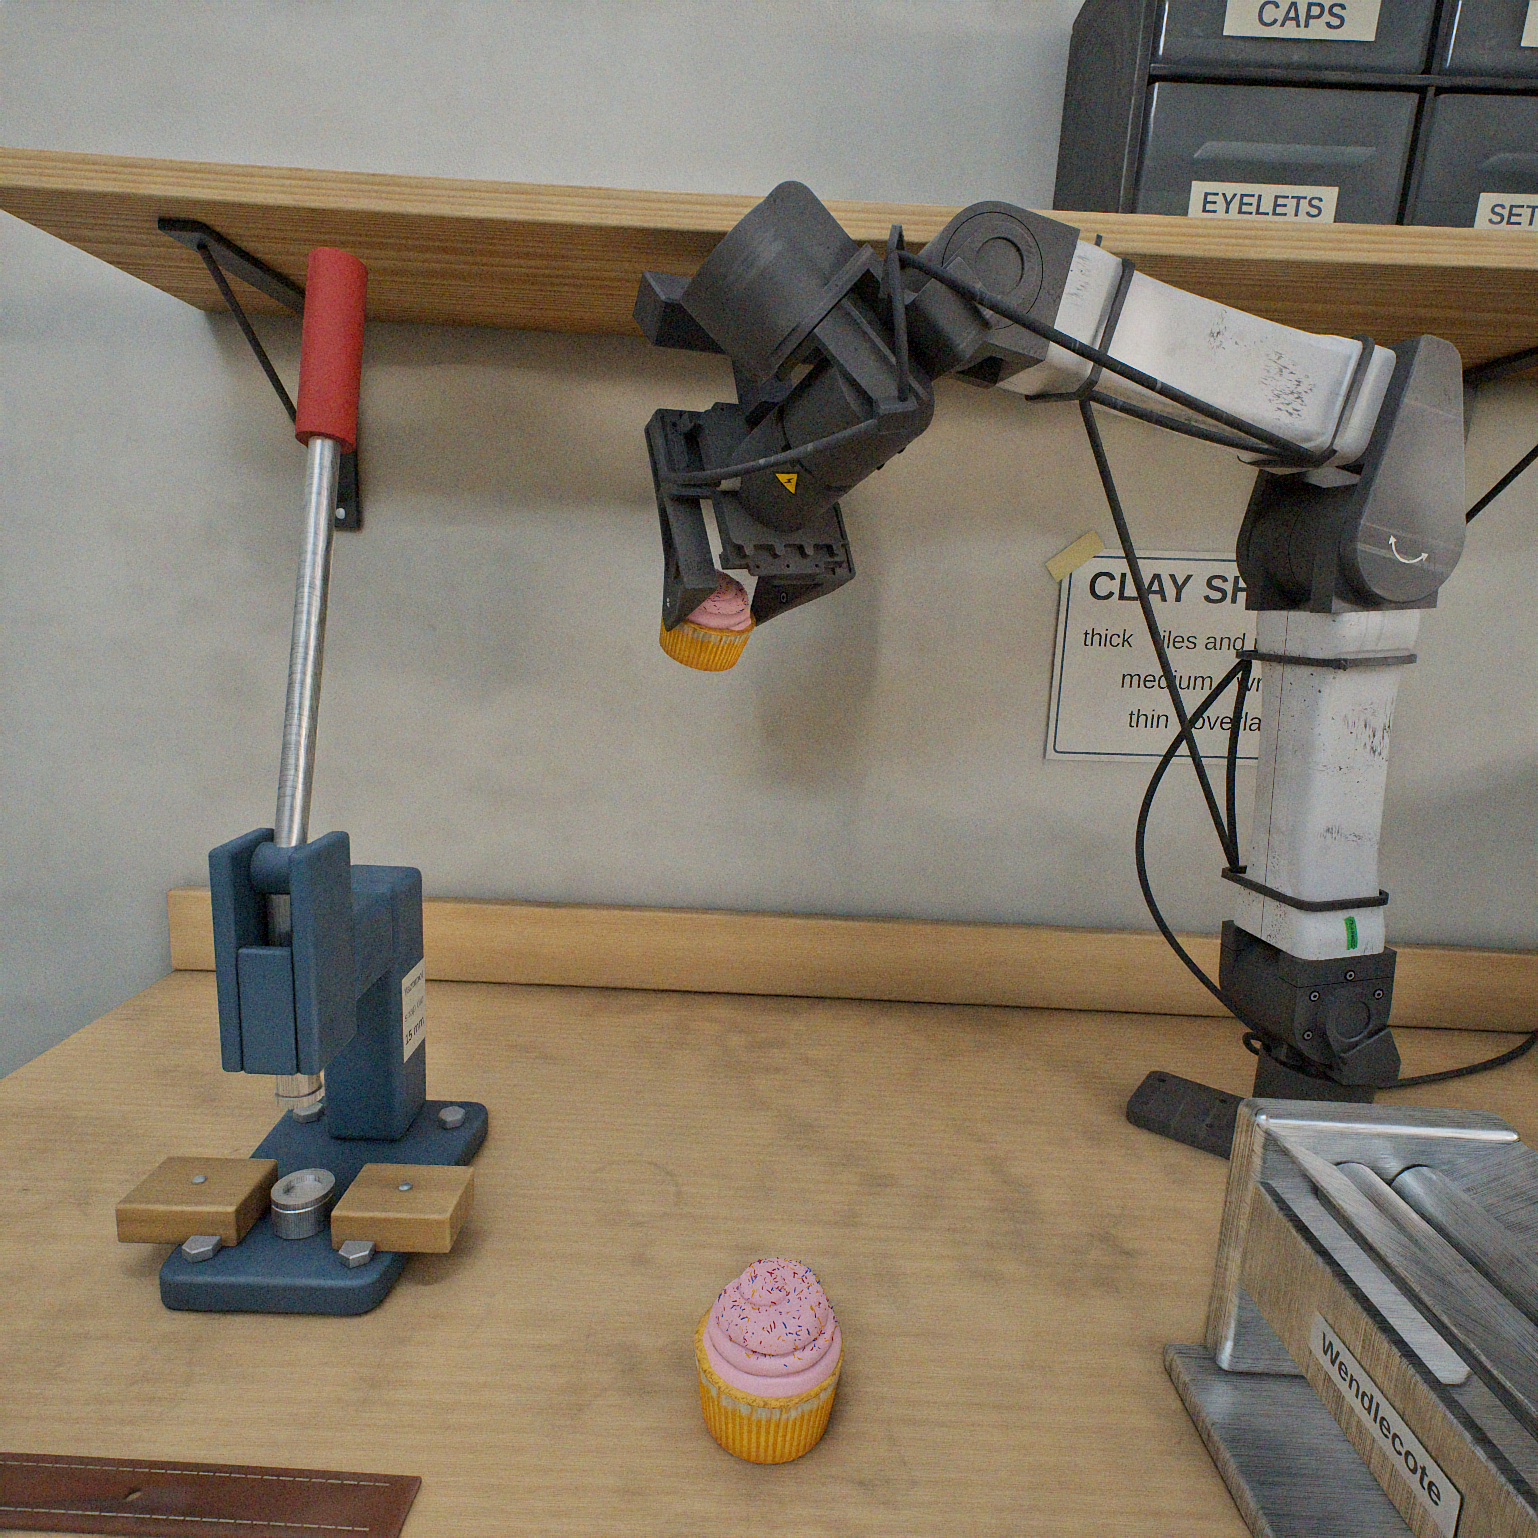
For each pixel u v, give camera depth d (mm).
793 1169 551
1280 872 535
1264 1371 403
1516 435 719
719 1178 539
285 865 415
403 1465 359
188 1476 348
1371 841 525
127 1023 688
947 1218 515
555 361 708
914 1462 370
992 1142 589
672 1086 636
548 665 752
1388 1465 300
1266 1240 372
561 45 667
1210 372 454
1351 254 492
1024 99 674
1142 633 745
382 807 775
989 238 406
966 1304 453
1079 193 622
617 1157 554
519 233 506
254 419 716
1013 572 738
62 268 696
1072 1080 672
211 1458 359
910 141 679
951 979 781
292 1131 534
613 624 746
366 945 464
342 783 771
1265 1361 401
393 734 763
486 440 719
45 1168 522
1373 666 498
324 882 415
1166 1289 471
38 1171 520
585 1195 519
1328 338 461
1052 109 675
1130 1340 437
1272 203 547
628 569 737
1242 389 458
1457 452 462
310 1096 442
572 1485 354
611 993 776
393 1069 517
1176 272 516
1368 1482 359
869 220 488
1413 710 759
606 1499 349
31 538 733
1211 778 770
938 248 410
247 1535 328
